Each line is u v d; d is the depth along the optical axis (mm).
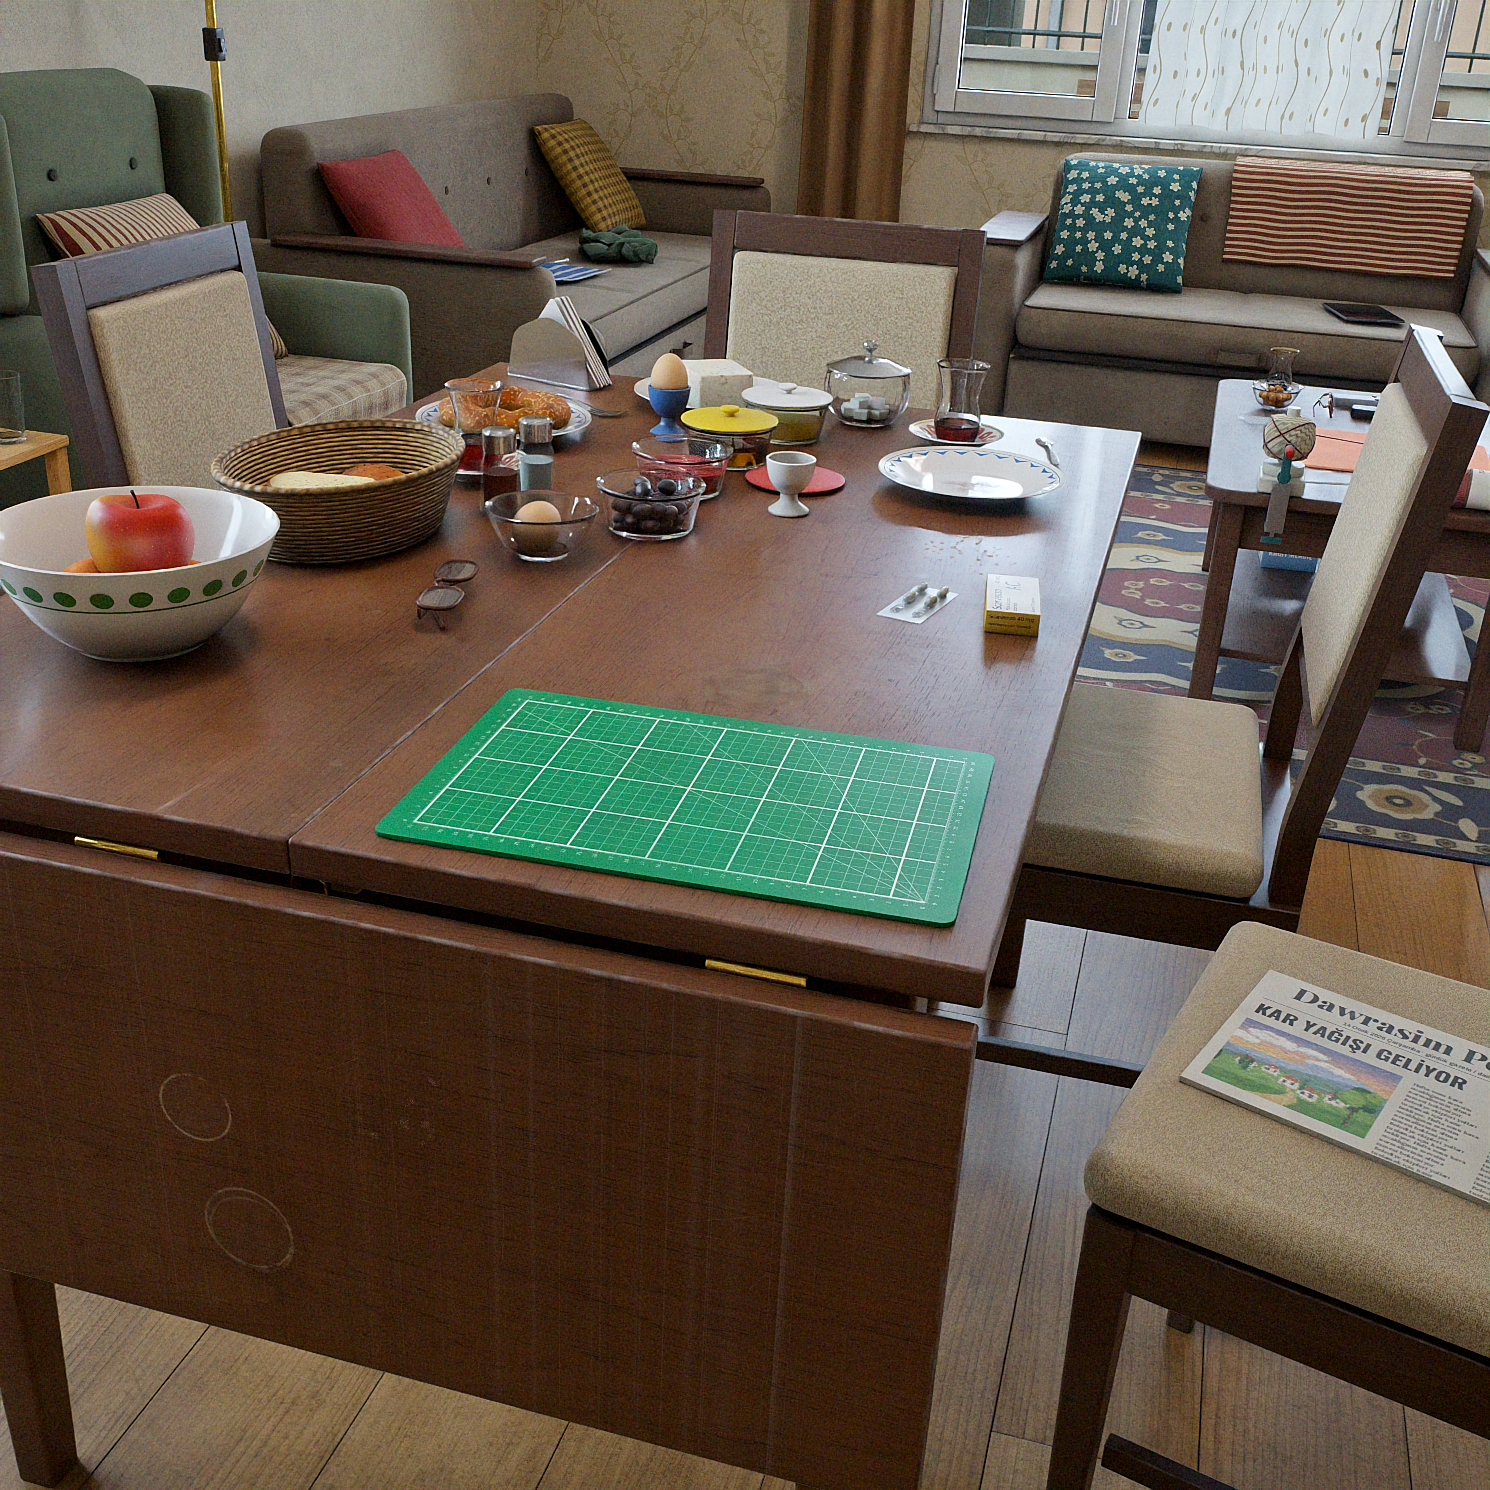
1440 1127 1248
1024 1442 1570
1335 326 4679
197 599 1204
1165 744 1877
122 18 3727
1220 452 3218
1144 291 5069
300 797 1059
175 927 1021
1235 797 1760
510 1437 1548
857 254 2356
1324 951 1482
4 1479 1482
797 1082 935
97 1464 1501
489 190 5129
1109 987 2295
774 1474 1064
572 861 992
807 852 1015
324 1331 1131
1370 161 5259
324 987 1007
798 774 1114
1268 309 4851
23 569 1158
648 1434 1082
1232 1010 1389
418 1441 1539
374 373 3492
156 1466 1501
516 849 1002
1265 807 1855
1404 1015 1394
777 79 5696
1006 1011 2229
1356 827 2770
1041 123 5545
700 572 1491
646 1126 979
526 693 1218
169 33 3896
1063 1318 1718
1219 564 3066
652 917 955
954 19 5473
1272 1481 1541
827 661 1310
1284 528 3022
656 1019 946
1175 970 2342
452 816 1037
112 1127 1109
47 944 1058
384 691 1218
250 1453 1519
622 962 954
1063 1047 2159
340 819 1034
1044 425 2053
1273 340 4657
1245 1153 1217
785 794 1086
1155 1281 1218
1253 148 5338
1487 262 4782
